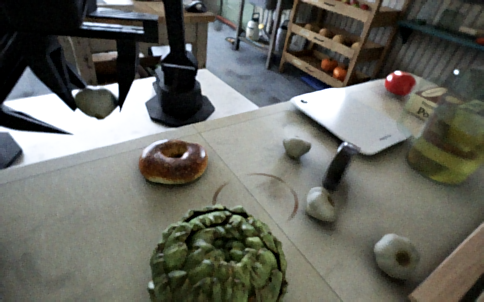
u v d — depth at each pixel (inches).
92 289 10.86
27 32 10.25
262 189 16.27
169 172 15.04
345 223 14.99
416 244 14.46
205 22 59.28
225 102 36.43
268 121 22.33
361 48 88.51
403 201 16.88
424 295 11.50
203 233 9.29
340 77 101.70
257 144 19.70
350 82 99.74
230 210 10.58
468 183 19.06
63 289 10.74
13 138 25.60
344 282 12.33
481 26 77.29
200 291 7.75
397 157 20.51
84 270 11.39
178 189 15.49
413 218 15.88
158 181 15.37
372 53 96.49
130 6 49.27
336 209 14.61
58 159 16.20
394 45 97.24
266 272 8.53
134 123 30.32
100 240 12.52
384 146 20.19
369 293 12.08
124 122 30.25
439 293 11.66
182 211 14.34
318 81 117.48
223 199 15.31
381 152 20.78
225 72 115.93
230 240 9.34
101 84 60.47
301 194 16.32
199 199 15.10
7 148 24.48
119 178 15.60
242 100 37.42
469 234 15.45
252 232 9.43
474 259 13.23
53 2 7.01
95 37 10.95
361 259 13.36
